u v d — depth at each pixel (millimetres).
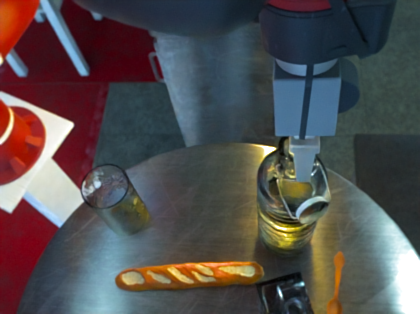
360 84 2081
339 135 1972
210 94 1431
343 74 412
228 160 859
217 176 846
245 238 783
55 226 1938
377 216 772
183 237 799
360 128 1975
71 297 774
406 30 2191
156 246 797
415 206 1328
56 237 830
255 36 1184
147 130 2113
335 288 720
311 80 392
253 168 844
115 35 2418
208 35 245
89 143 2115
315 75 394
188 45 1237
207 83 1382
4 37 755
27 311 773
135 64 2305
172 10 230
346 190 801
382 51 2151
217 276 733
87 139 2127
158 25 247
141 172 871
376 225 765
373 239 754
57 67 2364
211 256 776
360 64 2133
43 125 1045
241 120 1551
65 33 2041
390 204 1340
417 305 699
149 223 819
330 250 755
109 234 819
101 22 2478
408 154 1407
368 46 359
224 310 732
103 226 828
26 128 1021
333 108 415
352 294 718
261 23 374
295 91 405
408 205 1332
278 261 758
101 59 2351
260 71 1309
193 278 737
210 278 735
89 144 2112
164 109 2156
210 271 739
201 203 825
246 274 730
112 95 2236
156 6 232
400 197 1346
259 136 1636
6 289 1834
